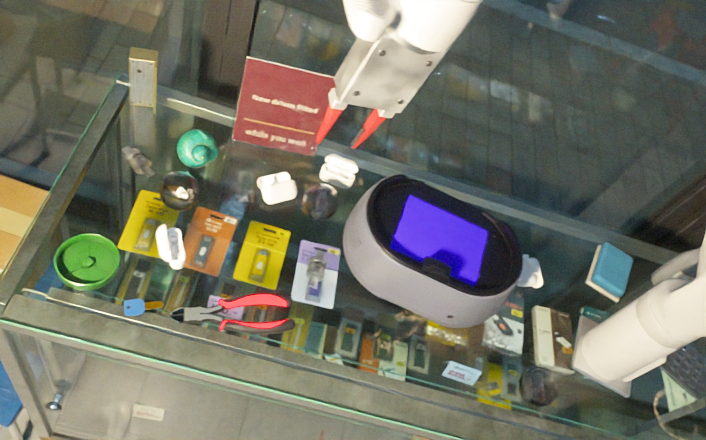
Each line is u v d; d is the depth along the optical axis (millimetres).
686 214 1397
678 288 865
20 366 943
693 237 1399
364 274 950
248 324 871
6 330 838
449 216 1010
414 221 982
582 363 1007
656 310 872
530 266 1101
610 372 985
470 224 1013
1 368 1423
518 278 956
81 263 860
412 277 910
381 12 467
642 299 910
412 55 538
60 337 810
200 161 985
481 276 955
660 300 861
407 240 957
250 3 1126
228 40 1202
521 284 1056
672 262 1123
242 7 1136
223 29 1183
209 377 843
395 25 496
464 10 477
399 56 536
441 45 504
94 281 851
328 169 1062
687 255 1099
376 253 916
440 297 920
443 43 502
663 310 857
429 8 473
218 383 857
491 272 965
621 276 1115
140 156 959
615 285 1099
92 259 861
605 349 969
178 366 826
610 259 1131
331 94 594
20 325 796
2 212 1210
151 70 987
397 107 598
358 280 977
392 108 598
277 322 885
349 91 566
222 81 1291
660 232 1461
